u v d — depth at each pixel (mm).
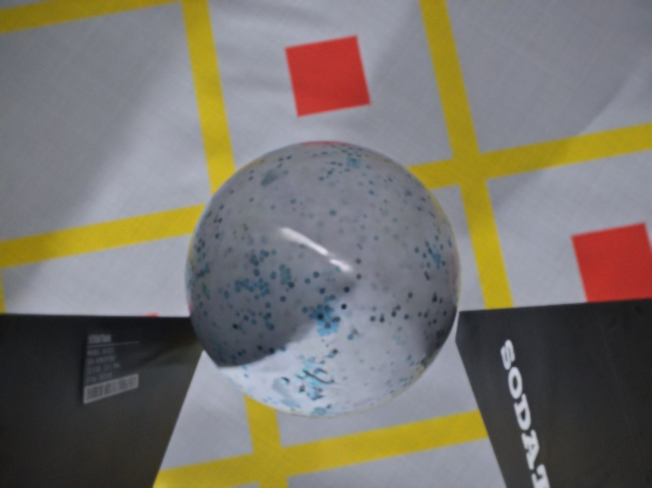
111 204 166
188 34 172
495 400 98
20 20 173
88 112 169
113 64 171
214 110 169
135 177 167
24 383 57
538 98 169
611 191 166
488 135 168
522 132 168
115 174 167
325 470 156
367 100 169
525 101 169
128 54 172
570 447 66
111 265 164
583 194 166
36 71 171
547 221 165
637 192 166
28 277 163
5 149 168
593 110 169
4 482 53
